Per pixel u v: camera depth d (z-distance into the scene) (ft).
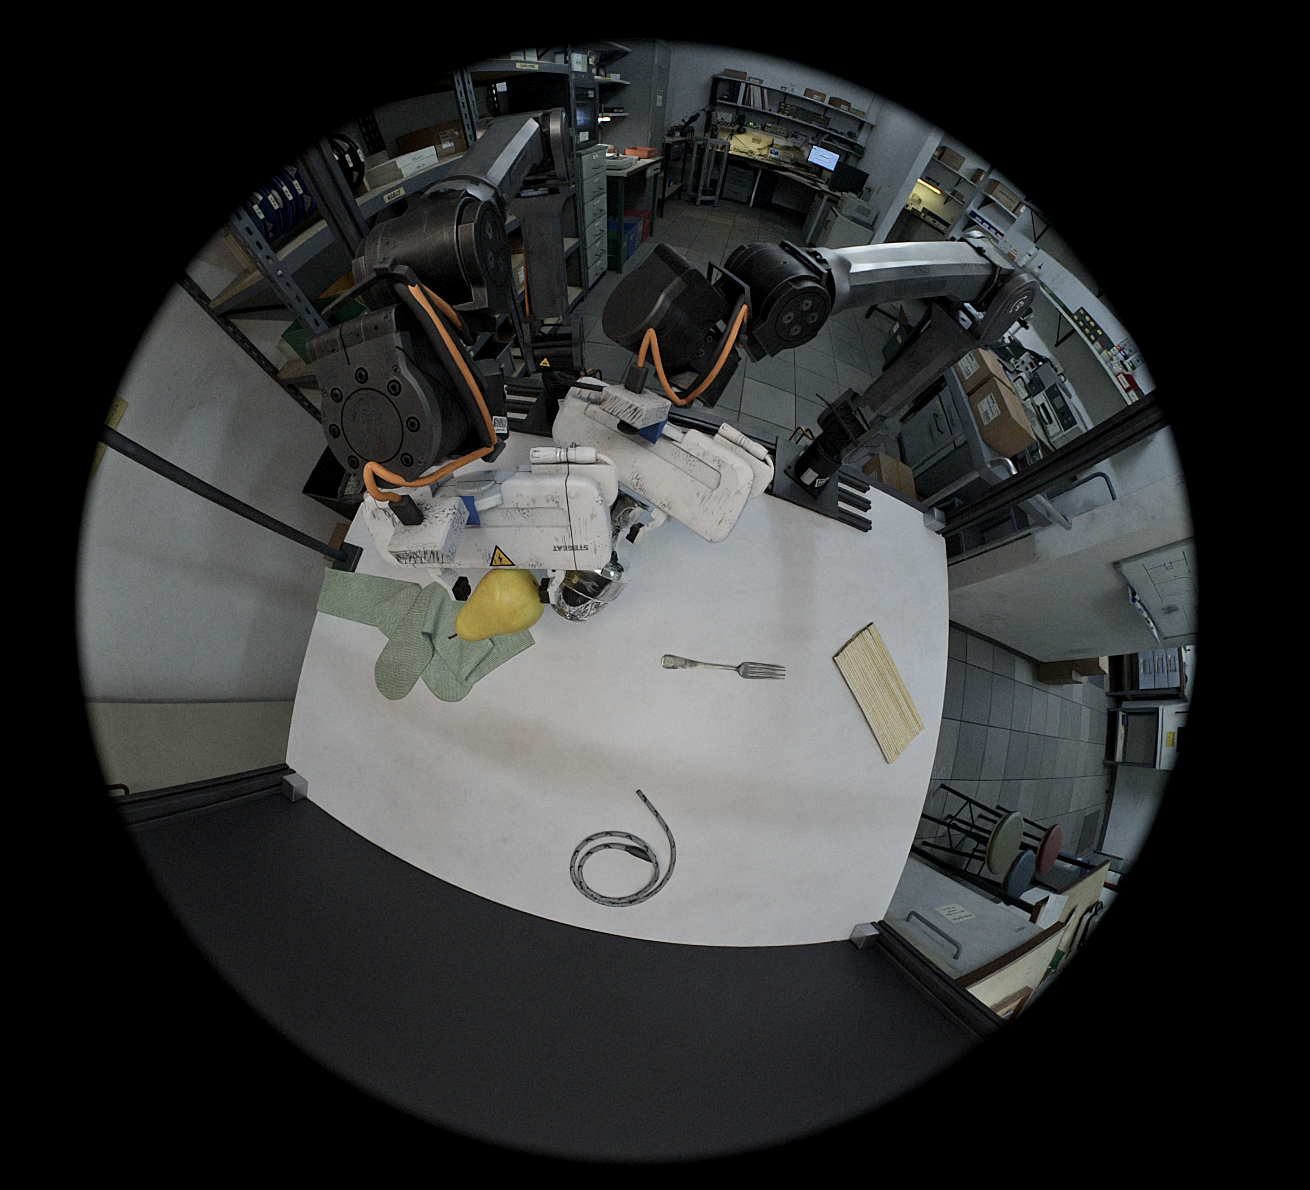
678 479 0.816
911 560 1.708
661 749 1.413
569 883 1.239
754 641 1.542
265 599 2.487
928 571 1.702
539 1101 0.281
